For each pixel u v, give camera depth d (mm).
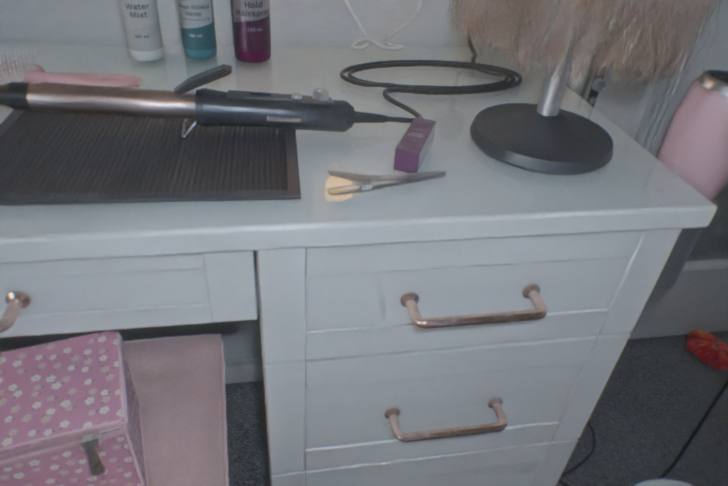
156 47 725
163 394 668
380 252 504
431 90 683
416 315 520
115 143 532
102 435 487
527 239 524
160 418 639
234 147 536
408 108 635
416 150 511
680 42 455
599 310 603
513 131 566
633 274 577
